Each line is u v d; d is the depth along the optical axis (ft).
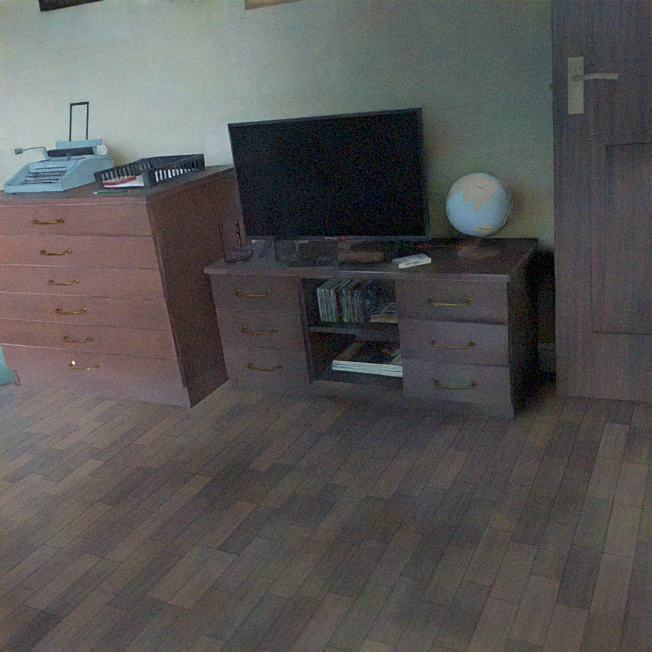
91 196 8.457
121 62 9.966
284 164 8.561
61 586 6.099
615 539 5.834
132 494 7.315
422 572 5.738
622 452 6.986
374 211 8.268
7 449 8.563
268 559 6.111
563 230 7.501
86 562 6.364
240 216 9.730
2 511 7.303
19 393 10.111
